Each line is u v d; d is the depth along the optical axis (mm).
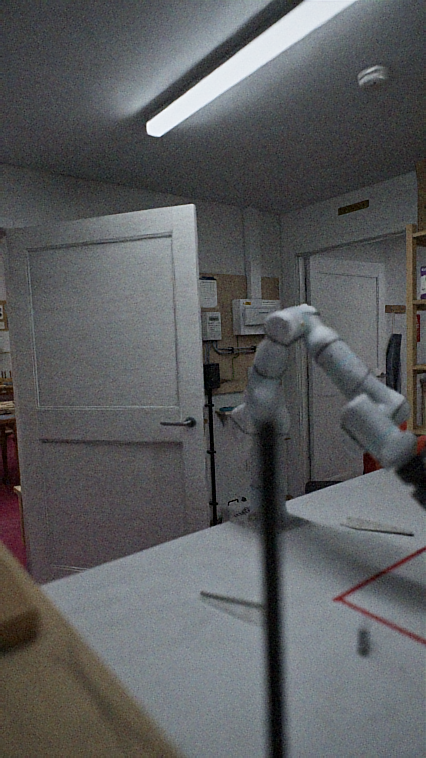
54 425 2440
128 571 1408
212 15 1390
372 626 1093
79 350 2366
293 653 1012
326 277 3749
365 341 4108
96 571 1417
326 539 1571
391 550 1472
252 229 3400
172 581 1338
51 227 2334
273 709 608
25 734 608
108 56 1566
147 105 1899
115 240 2242
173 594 1269
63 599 1267
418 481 1181
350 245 3217
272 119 2066
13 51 1518
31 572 2725
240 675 952
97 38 1472
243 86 1787
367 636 1007
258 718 842
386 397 1351
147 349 2255
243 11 1378
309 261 3607
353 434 1276
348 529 1645
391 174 2848
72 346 2376
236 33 1476
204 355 3247
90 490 2426
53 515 2510
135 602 1238
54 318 2392
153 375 2259
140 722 619
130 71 1657
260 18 1411
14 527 3705
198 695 903
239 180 2840
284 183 2930
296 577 1331
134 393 2298
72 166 2508
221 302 3318
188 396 2203
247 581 1321
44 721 627
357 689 901
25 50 1516
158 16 1384
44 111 1912
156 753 569
